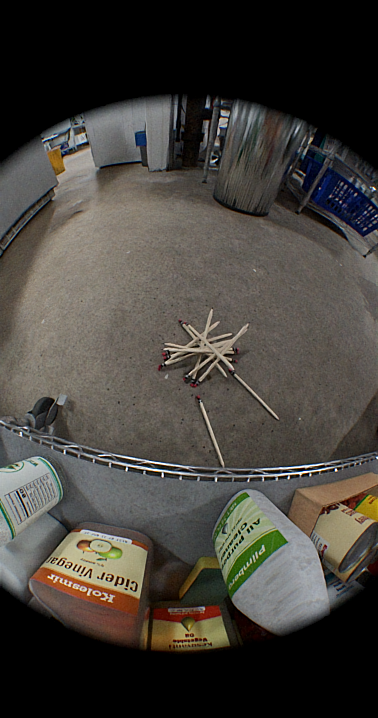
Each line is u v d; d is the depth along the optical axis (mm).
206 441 341
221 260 434
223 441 343
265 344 391
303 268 465
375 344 441
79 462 163
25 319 364
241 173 327
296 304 426
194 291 405
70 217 466
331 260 506
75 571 64
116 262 412
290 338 401
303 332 409
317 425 363
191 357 372
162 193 510
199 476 174
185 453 334
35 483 106
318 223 586
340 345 415
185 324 378
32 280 390
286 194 641
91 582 58
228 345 328
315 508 126
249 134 152
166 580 134
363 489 124
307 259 480
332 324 427
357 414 377
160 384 357
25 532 86
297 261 469
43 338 358
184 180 559
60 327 366
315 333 412
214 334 386
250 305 409
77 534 116
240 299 411
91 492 157
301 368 387
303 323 415
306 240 513
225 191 436
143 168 602
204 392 360
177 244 437
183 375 364
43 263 405
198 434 343
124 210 470
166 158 486
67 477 158
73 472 160
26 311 368
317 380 385
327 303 443
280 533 83
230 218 489
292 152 172
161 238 440
